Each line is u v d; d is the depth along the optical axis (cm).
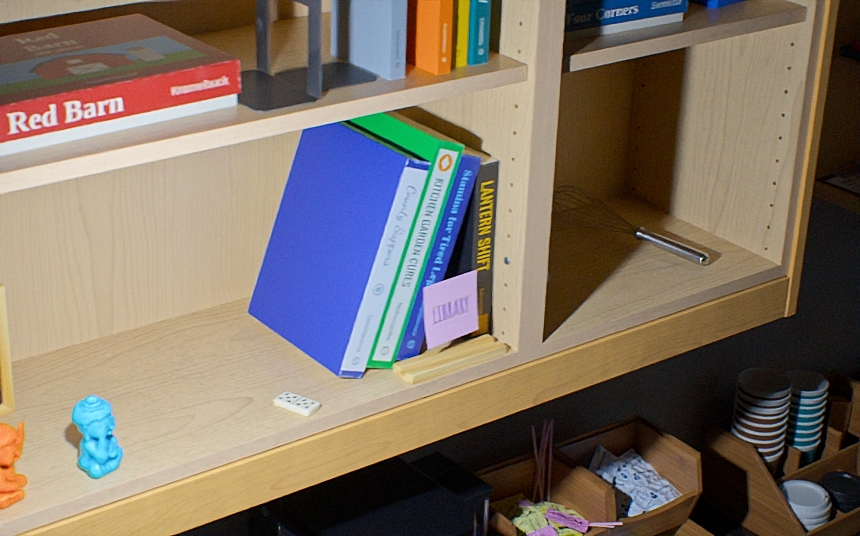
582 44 189.1
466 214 191.6
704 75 224.1
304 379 187.8
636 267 218.7
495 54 184.6
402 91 172.0
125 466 169.6
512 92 184.9
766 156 218.3
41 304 189.3
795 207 218.2
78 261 190.3
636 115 236.9
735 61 218.9
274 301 196.4
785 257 220.8
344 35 180.0
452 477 220.9
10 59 162.0
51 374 187.2
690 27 196.8
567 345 200.4
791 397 273.9
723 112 222.8
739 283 216.7
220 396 183.6
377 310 185.9
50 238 186.9
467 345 194.2
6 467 162.2
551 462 243.5
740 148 221.8
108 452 168.4
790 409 275.1
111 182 189.1
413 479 210.3
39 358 190.7
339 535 198.2
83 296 192.4
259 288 198.9
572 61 185.4
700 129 227.1
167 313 200.6
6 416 178.3
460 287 188.8
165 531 171.8
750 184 221.8
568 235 228.0
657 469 251.8
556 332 200.5
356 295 185.0
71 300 191.6
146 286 197.3
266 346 195.0
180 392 184.2
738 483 270.8
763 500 267.0
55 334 191.9
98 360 190.6
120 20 175.5
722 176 225.8
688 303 211.7
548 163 187.2
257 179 201.5
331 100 168.5
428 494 207.1
